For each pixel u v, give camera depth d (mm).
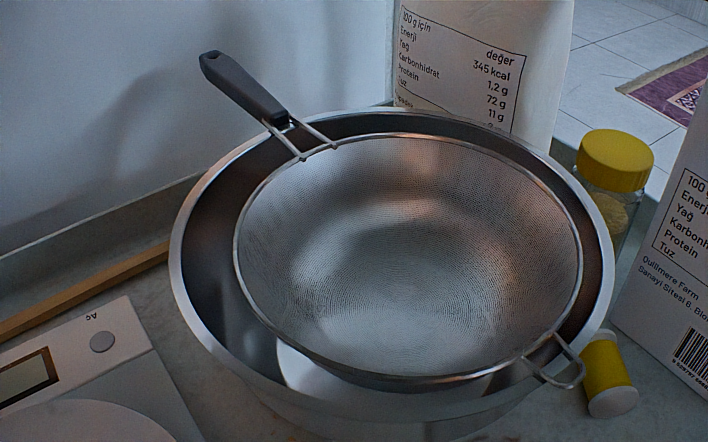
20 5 345
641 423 288
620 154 320
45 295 359
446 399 301
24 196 425
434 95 383
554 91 351
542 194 284
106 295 359
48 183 432
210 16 440
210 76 375
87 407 253
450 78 363
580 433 286
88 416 251
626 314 325
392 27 576
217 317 283
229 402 303
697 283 273
